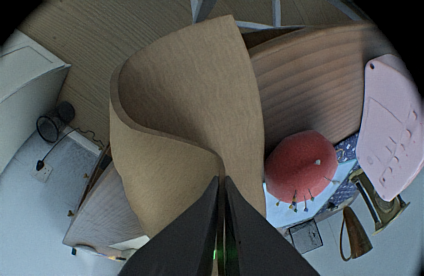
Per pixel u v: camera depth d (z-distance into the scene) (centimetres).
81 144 79.1
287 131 9.1
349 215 21.8
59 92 49.7
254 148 8.9
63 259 45.2
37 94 29.5
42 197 46.8
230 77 5.9
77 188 68.9
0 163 21.2
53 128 60.5
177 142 7.1
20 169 36.5
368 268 17.3
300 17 25.0
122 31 35.5
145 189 10.1
